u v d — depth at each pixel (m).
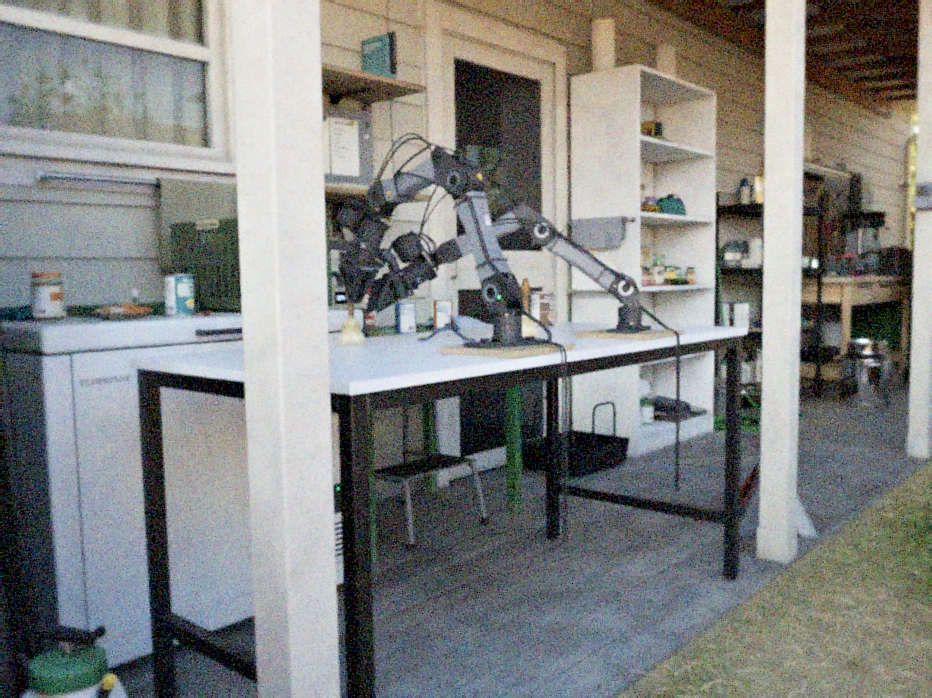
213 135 2.891
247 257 1.187
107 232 2.580
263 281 1.166
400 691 1.900
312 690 1.226
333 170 3.218
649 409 4.571
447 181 1.831
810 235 7.133
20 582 1.420
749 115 6.204
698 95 4.765
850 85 7.768
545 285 4.328
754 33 6.049
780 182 2.607
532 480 3.847
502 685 1.921
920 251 4.101
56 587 1.859
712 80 5.708
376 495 3.534
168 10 2.836
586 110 4.317
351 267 2.034
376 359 1.696
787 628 2.221
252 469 1.219
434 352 1.833
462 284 3.838
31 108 2.521
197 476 2.111
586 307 4.411
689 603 2.381
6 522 1.390
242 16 1.152
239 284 2.750
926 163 4.052
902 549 2.830
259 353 1.185
